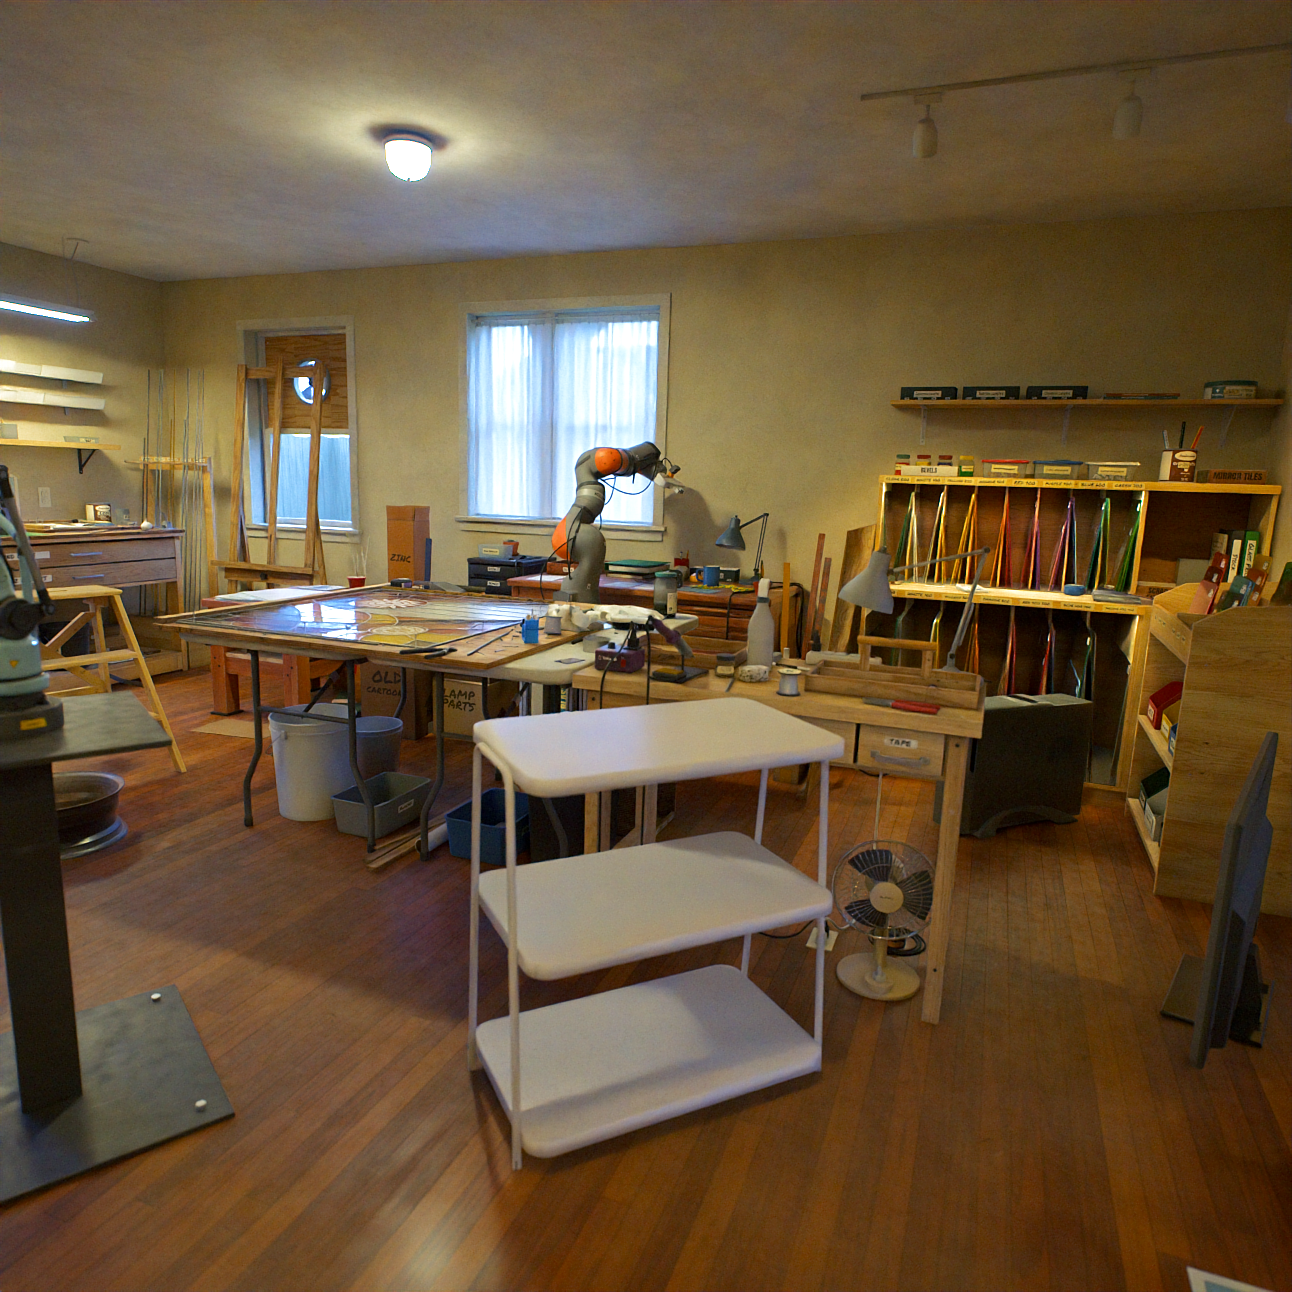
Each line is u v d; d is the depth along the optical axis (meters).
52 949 1.705
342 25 2.404
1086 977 2.357
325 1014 2.089
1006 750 3.280
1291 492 3.402
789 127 2.990
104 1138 1.665
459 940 2.441
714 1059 1.859
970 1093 1.887
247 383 5.702
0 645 1.579
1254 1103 1.885
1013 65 2.506
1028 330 4.033
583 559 3.914
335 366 5.602
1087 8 2.201
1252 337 3.733
